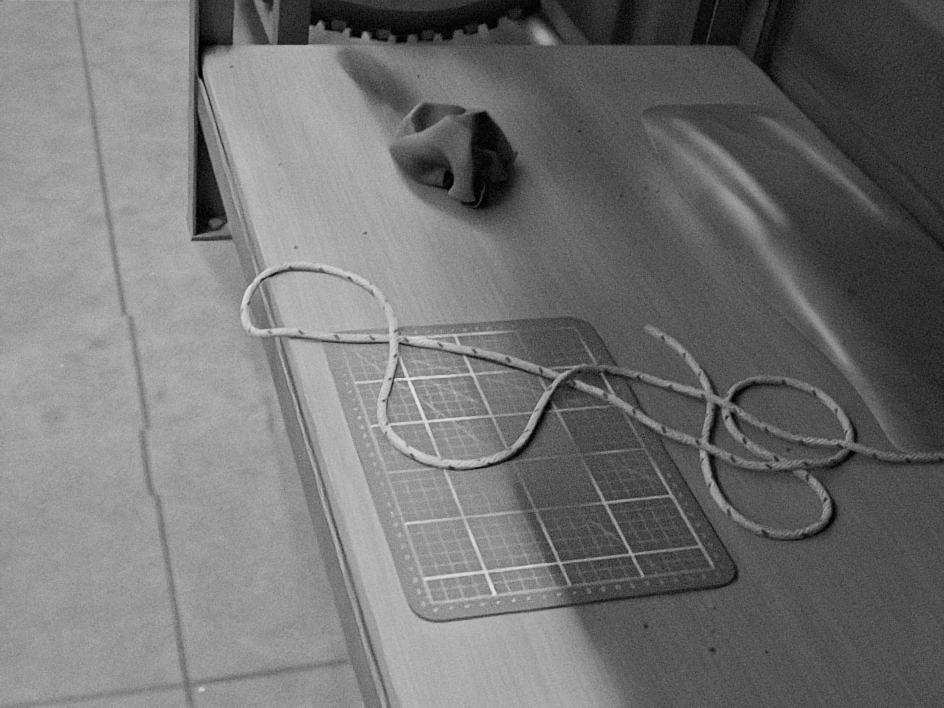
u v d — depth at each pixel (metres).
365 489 0.917
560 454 0.968
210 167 1.531
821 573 0.908
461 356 1.046
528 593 0.855
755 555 0.913
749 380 1.063
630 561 0.890
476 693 0.790
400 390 1.003
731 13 1.594
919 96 1.352
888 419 1.035
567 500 0.930
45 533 1.149
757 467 0.977
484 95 1.422
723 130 1.376
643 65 1.534
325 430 0.961
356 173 1.257
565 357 1.062
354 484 0.920
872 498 0.976
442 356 1.043
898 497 0.981
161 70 1.862
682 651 0.836
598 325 1.108
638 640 0.839
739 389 1.056
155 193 1.605
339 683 1.061
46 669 1.037
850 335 1.086
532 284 1.145
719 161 1.297
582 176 1.307
